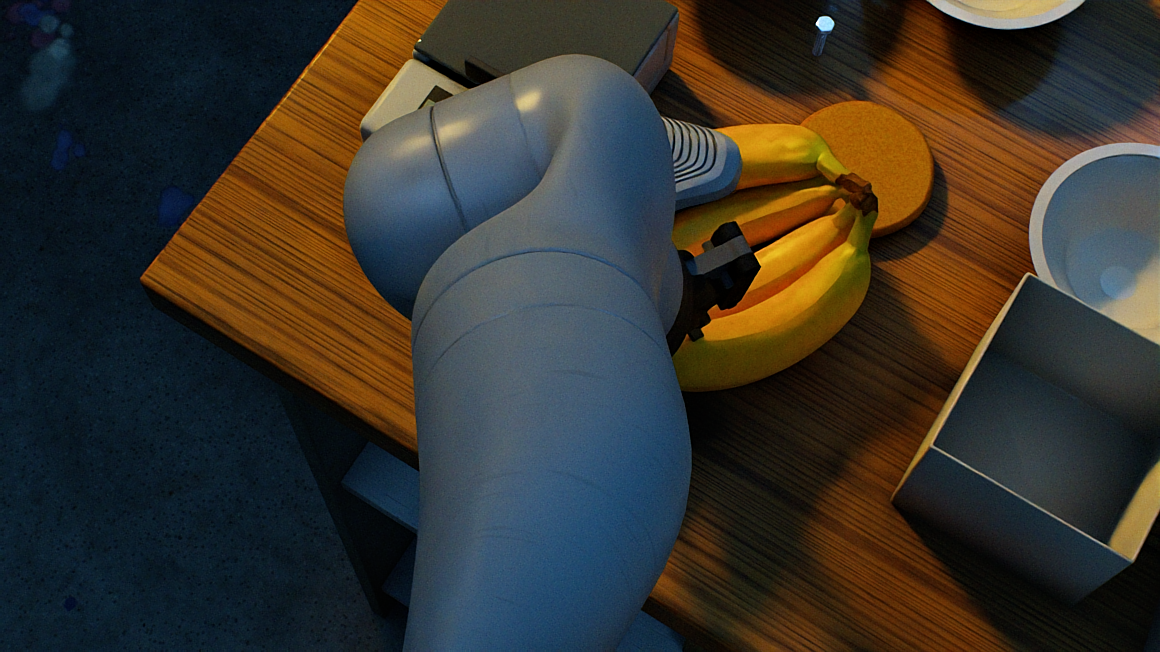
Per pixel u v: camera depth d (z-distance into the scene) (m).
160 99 2.049
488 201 0.509
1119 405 0.922
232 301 0.959
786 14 1.037
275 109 1.007
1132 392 0.902
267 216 0.980
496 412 0.394
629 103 0.515
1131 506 0.888
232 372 1.917
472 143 0.512
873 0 1.042
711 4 1.039
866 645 0.891
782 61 1.025
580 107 0.498
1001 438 0.934
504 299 0.430
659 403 0.411
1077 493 0.922
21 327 1.933
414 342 0.460
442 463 0.395
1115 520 0.911
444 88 0.943
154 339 1.930
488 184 0.509
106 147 2.023
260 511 1.856
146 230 1.982
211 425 1.892
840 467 0.928
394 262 0.516
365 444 1.365
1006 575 0.906
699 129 0.697
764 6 1.039
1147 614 0.899
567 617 0.359
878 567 0.907
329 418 1.237
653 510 0.393
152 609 1.813
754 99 1.014
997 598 0.901
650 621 1.315
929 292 0.968
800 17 1.037
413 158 0.516
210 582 1.825
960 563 0.908
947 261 0.976
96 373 1.914
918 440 0.934
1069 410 0.941
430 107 0.536
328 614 1.814
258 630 1.806
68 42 2.077
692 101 1.013
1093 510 0.919
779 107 1.013
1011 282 0.971
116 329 1.934
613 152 0.493
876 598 0.900
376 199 0.515
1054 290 0.861
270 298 0.960
